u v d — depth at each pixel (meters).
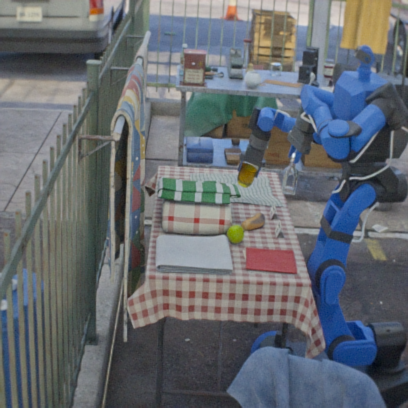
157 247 3.040
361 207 3.141
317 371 2.271
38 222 2.113
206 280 2.864
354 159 2.799
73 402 3.027
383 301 4.502
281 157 5.848
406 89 3.002
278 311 2.907
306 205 5.860
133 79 3.363
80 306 3.180
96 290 3.787
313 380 2.285
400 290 4.646
